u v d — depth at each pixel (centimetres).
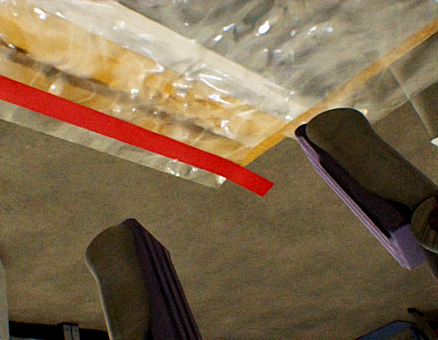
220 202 212.0
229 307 291.0
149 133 39.4
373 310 336.8
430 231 10.0
